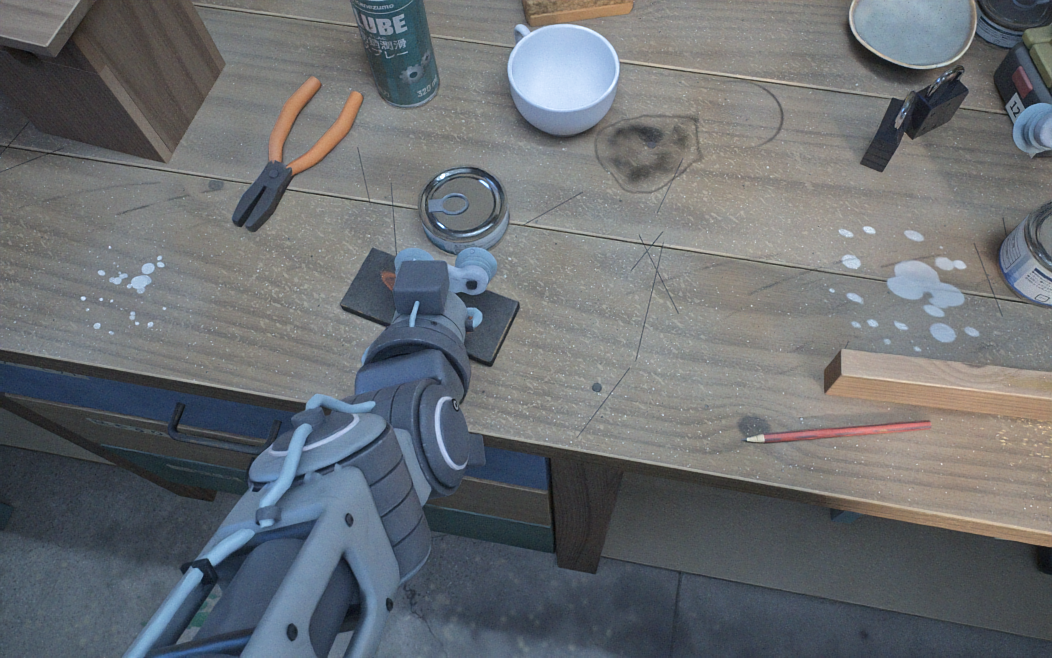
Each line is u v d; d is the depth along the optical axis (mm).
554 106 749
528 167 731
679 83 769
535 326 665
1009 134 740
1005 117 748
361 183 725
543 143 741
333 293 680
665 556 1222
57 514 1446
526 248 696
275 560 321
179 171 734
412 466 428
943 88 706
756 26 797
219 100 766
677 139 741
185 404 782
